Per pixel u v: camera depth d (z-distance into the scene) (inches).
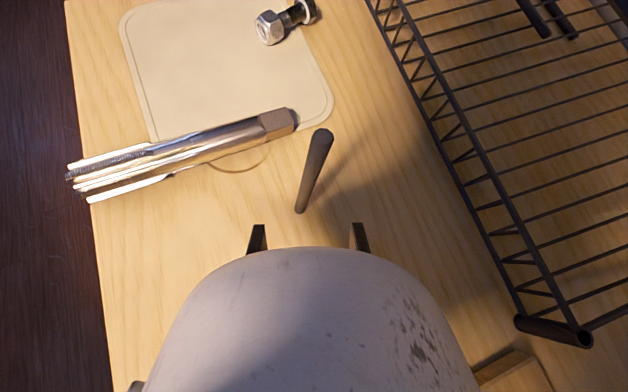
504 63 9.88
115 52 8.55
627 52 10.61
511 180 8.51
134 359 6.26
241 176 7.75
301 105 8.53
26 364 34.73
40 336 35.73
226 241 7.20
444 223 7.89
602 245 8.15
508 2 10.82
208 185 7.59
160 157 6.76
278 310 2.03
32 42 48.13
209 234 7.21
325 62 9.17
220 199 7.51
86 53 8.44
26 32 48.60
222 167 7.78
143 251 6.94
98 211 7.12
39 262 38.22
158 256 6.94
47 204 40.54
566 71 10.04
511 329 7.21
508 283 7.25
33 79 46.12
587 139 9.23
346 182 7.99
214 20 9.17
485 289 7.45
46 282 37.58
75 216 40.40
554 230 8.15
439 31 9.29
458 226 7.91
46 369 34.77
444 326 2.32
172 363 1.99
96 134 7.72
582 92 9.81
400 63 9.05
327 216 7.64
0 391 33.71
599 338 7.35
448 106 9.10
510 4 10.80
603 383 7.03
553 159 8.87
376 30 9.78
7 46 47.46
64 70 47.12
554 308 7.00
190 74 8.49
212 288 2.46
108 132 7.77
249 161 7.90
